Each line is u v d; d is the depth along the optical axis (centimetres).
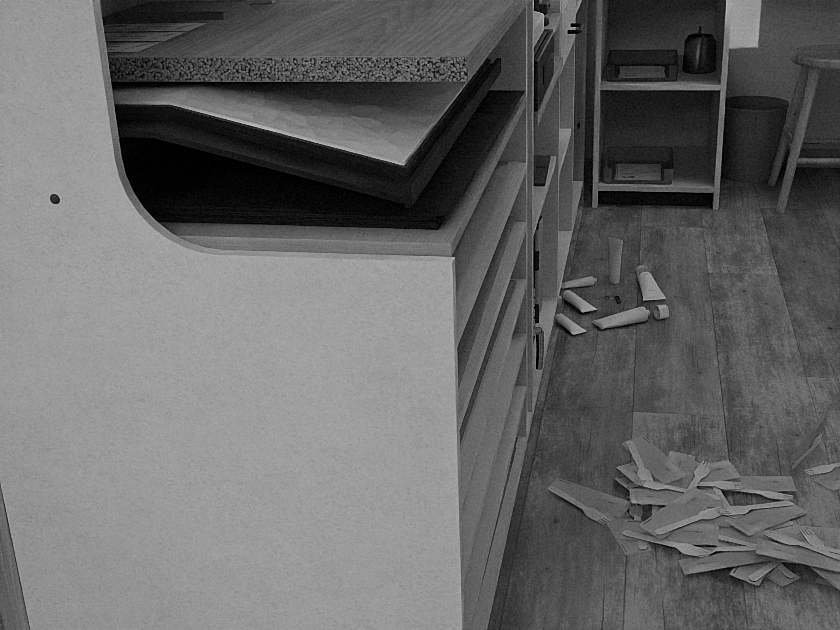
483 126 169.9
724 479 221.2
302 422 136.4
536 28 225.1
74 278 134.7
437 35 143.8
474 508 159.2
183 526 145.7
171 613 151.6
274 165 126.5
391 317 128.9
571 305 310.1
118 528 147.8
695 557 200.3
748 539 202.0
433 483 136.3
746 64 418.5
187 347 135.4
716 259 339.4
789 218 372.7
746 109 400.8
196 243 132.0
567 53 290.2
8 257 135.2
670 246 351.5
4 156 130.2
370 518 139.9
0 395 143.2
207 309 132.9
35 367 140.6
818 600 188.0
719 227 366.7
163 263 131.7
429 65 130.6
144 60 136.8
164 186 145.8
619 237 361.1
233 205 136.9
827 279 321.2
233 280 130.8
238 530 144.3
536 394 241.8
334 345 131.6
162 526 146.3
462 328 136.6
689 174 396.6
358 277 127.8
